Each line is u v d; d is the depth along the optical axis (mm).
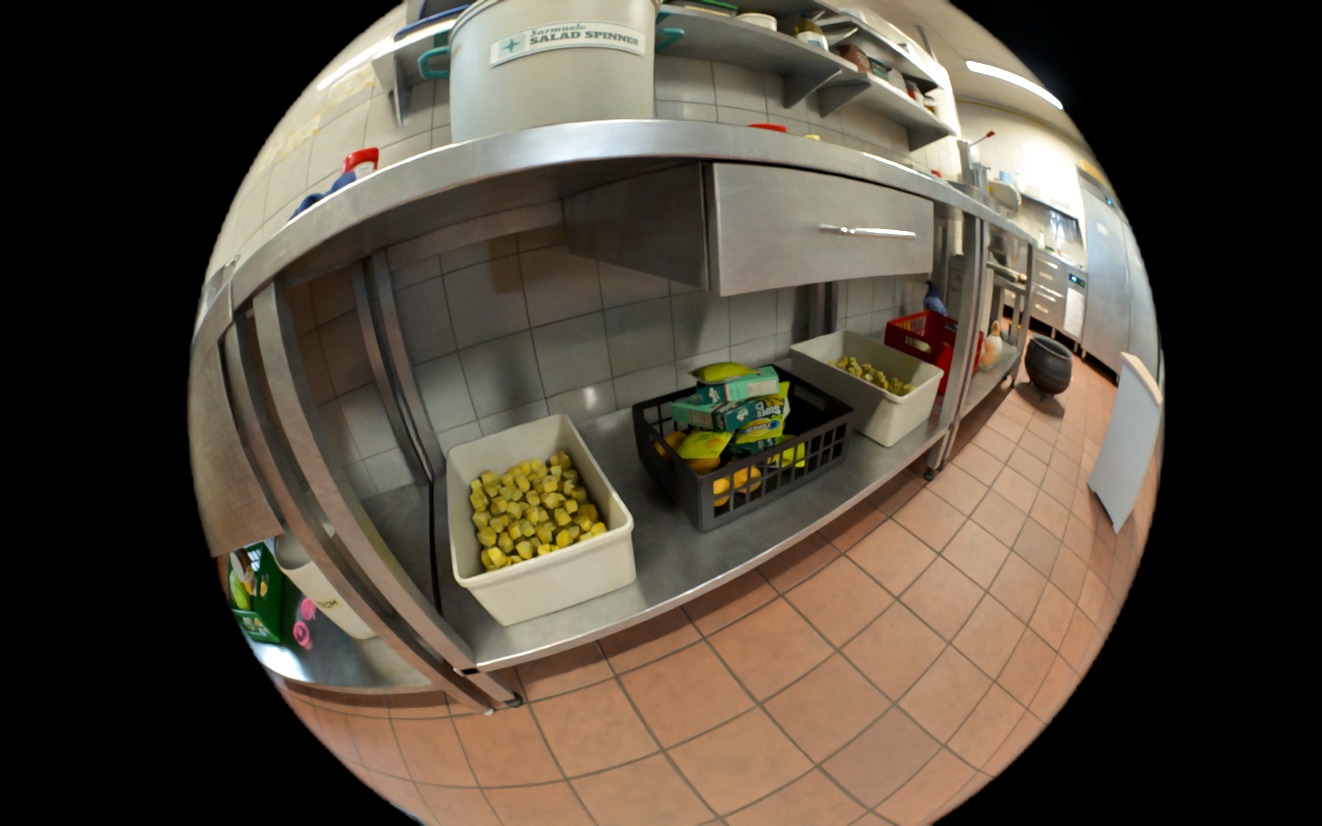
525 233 857
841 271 459
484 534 638
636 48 294
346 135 436
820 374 1035
